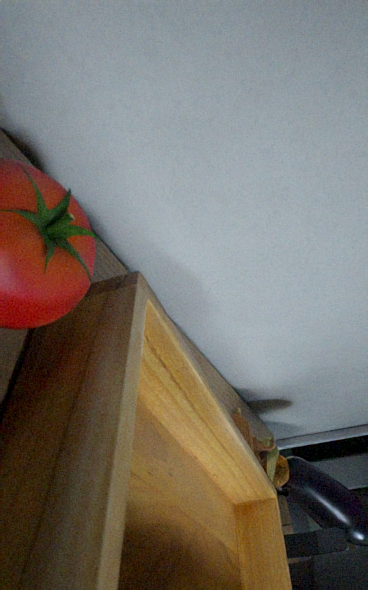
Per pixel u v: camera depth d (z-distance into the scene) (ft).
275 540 1.130
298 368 1.928
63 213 0.438
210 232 0.986
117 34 0.582
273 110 0.716
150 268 1.088
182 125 0.722
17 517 0.362
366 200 0.949
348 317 1.496
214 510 1.033
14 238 0.371
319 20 0.595
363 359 1.920
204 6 0.563
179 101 0.681
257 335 1.545
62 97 0.653
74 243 0.445
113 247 0.995
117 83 0.643
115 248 0.999
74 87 0.641
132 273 0.564
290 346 1.678
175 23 0.577
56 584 0.310
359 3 0.582
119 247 0.997
